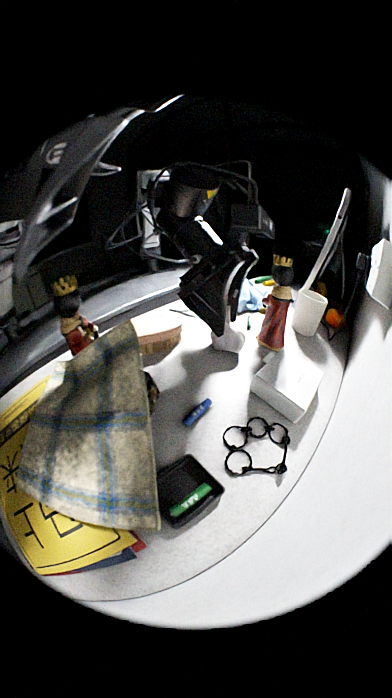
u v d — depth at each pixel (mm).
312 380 189
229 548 84
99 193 1570
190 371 248
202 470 146
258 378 200
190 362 261
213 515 113
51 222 62
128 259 2671
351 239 373
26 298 1791
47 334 341
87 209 1630
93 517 92
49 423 161
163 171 106
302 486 111
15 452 118
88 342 200
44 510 78
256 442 168
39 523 61
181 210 143
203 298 213
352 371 191
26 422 158
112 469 131
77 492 108
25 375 268
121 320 430
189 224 172
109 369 190
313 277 320
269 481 133
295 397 172
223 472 146
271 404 198
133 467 135
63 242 1741
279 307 233
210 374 243
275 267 207
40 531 52
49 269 1875
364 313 244
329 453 112
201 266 189
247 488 131
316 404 195
